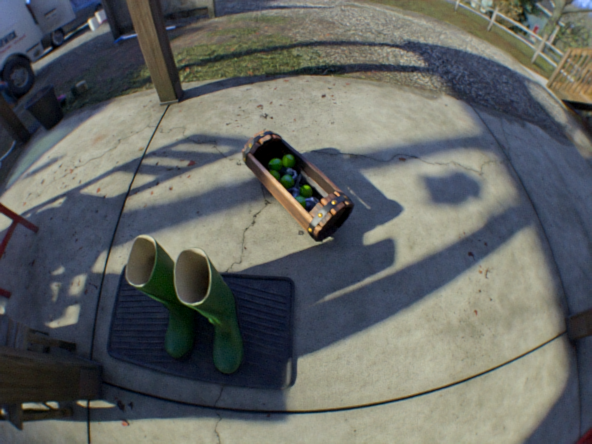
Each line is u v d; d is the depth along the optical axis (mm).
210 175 1111
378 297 838
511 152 1316
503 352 679
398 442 561
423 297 831
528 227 986
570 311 708
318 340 767
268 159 1071
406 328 776
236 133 1258
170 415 610
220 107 1390
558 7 3801
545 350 640
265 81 1551
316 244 944
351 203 814
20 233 937
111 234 952
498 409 557
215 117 1338
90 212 1012
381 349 743
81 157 1228
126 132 1317
